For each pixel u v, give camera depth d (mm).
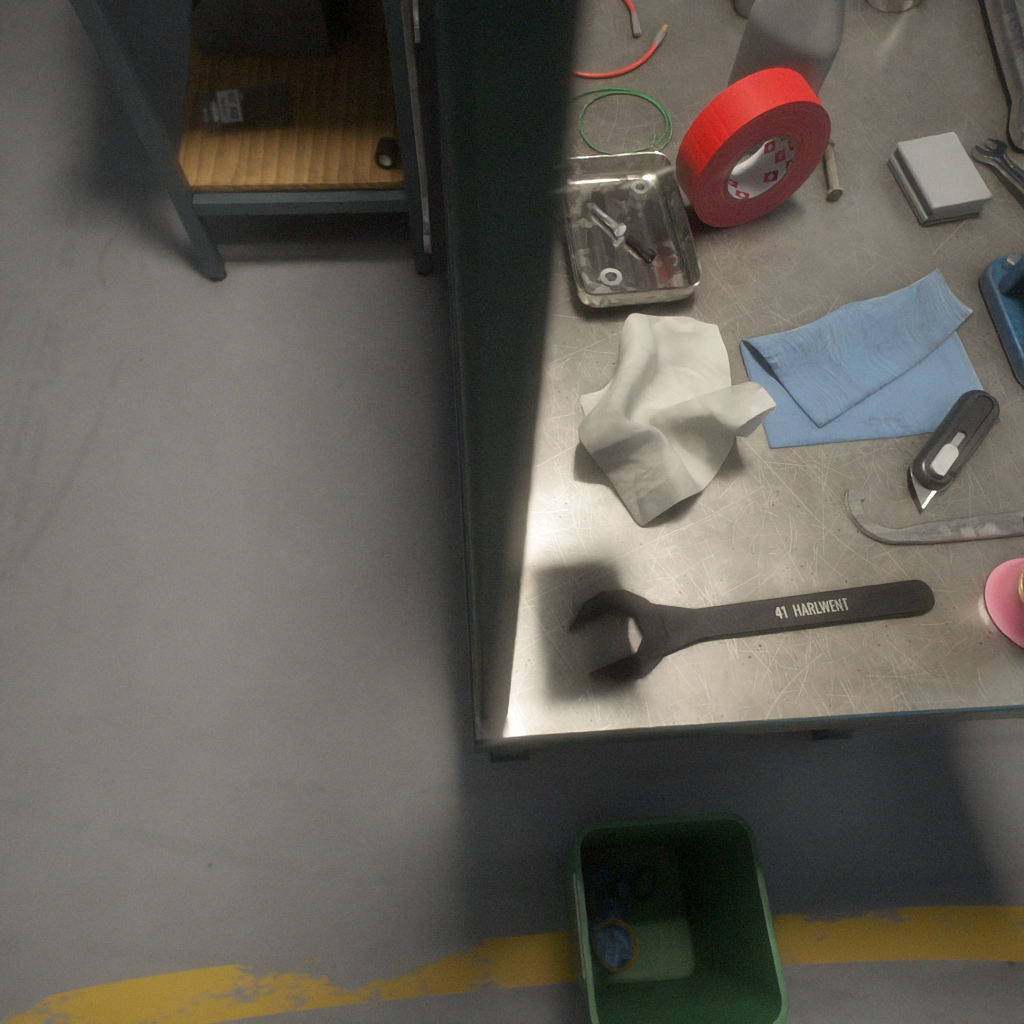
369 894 1397
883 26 1015
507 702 594
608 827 1080
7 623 1580
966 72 982
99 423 1777
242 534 1676
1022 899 1436
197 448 1759
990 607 692
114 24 1440
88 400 1801
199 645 1573
